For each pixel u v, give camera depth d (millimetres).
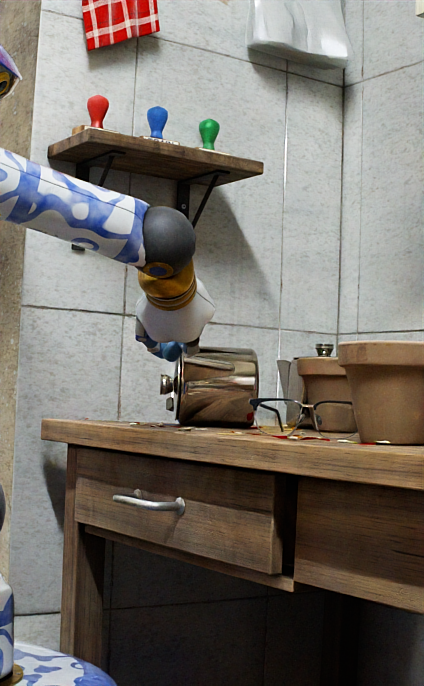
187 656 1593
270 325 1702
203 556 1097
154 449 1159
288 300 1724
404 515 870
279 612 1693
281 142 1729
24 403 1461
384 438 960
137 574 1550
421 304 1612
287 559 1023
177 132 1617
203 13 1652
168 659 1574
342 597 1619
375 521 900
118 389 1544
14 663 1022
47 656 1079
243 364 1354
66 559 1394
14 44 1574
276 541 1001
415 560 854
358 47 1782
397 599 867
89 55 1536
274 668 1684
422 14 1245
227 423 1369
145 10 1562
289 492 1028
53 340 1489
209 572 1620
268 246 1705
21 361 1461
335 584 938
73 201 985
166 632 1574
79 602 1368
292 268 1731
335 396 1353
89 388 1518
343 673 1616
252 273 1685
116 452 1280
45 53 1496
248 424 1371
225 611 1634
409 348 938
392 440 958
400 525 873
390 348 941
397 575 870
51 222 985
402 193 1666
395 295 1664
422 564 846
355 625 1632
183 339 1169
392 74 1703
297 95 1752
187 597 1597
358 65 1780
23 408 1460
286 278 1724
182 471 1145
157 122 1504
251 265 1685
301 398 1514
